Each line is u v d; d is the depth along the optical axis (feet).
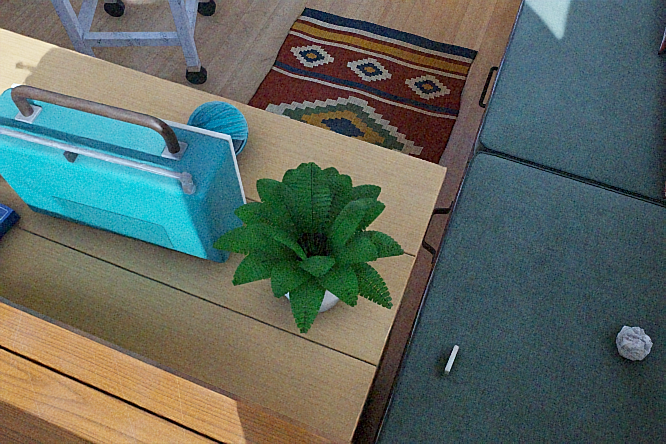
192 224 1.990
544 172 3.879
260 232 1.793
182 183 1.779
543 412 3.038
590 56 4.432
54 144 1.827
